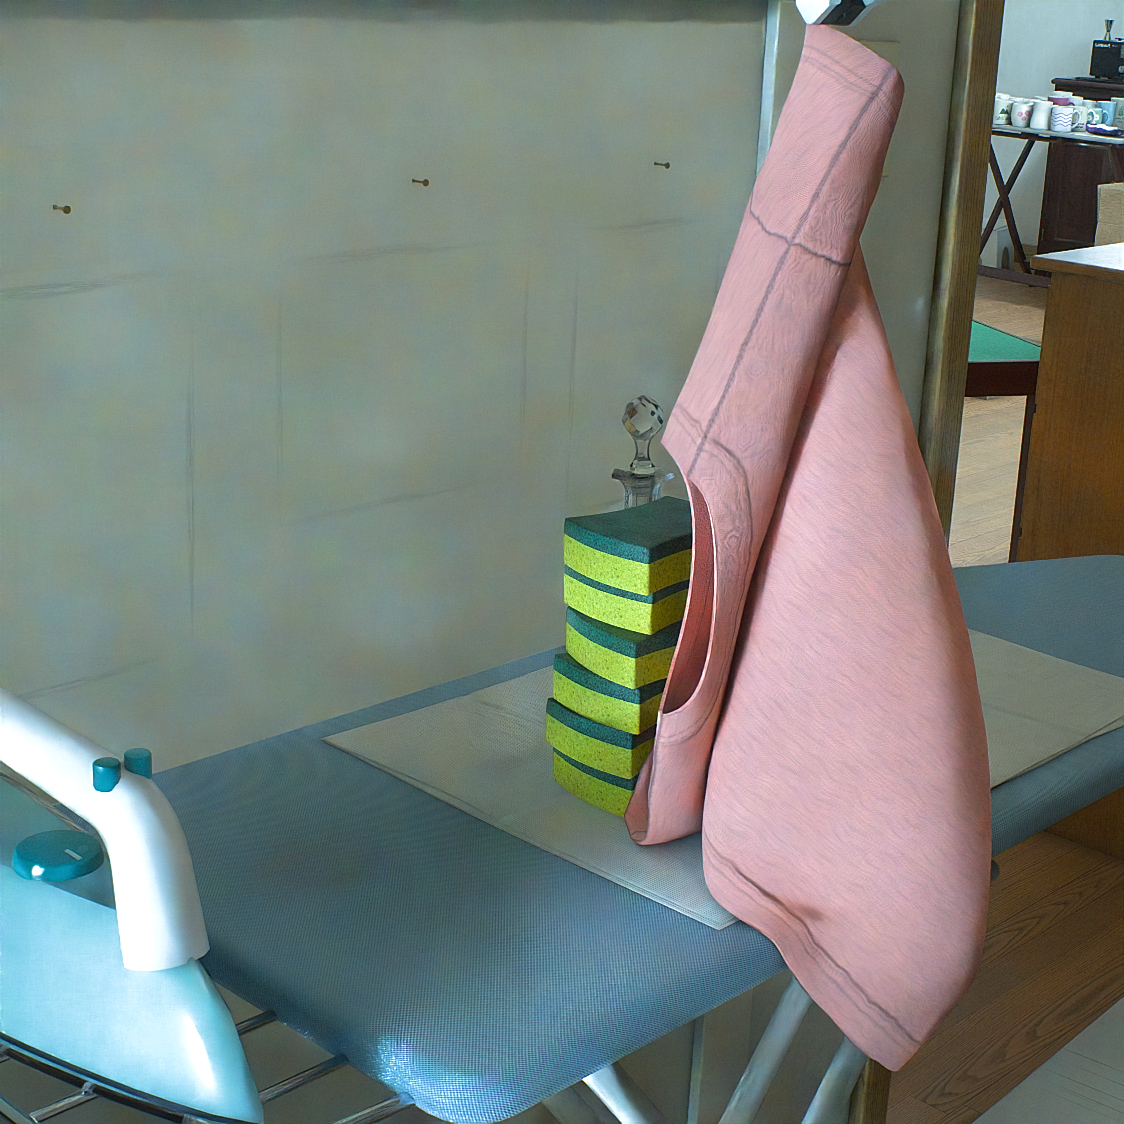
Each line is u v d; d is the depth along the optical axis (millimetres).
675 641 1100
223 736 1286
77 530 1165
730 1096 1824
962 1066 2511
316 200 1236
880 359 992
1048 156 8619
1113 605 1540
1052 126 7844
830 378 986
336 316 1271
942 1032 2590
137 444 1182
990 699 1324
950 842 1014
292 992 929
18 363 1109
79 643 1185
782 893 1013
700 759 1035
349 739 1210
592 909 1017
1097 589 1578
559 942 982
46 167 1092
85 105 1100
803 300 954
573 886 1041
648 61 1426
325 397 1280
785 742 1007
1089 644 1448
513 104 1339
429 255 1317
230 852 1061
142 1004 847
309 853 1064
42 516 1145
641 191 1454
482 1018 909
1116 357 2959
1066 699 1328
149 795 849
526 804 1128
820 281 955
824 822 1010
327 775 1164
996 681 1358
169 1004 843
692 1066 1783
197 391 1205
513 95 1337
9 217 1083
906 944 1019
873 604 992
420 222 1304
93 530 1173
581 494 1487
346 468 1308
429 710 1264
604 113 1406
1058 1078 1058
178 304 1179
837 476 987
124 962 851
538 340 1413
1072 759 1237
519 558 1453
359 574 1340
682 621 1114
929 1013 1052
